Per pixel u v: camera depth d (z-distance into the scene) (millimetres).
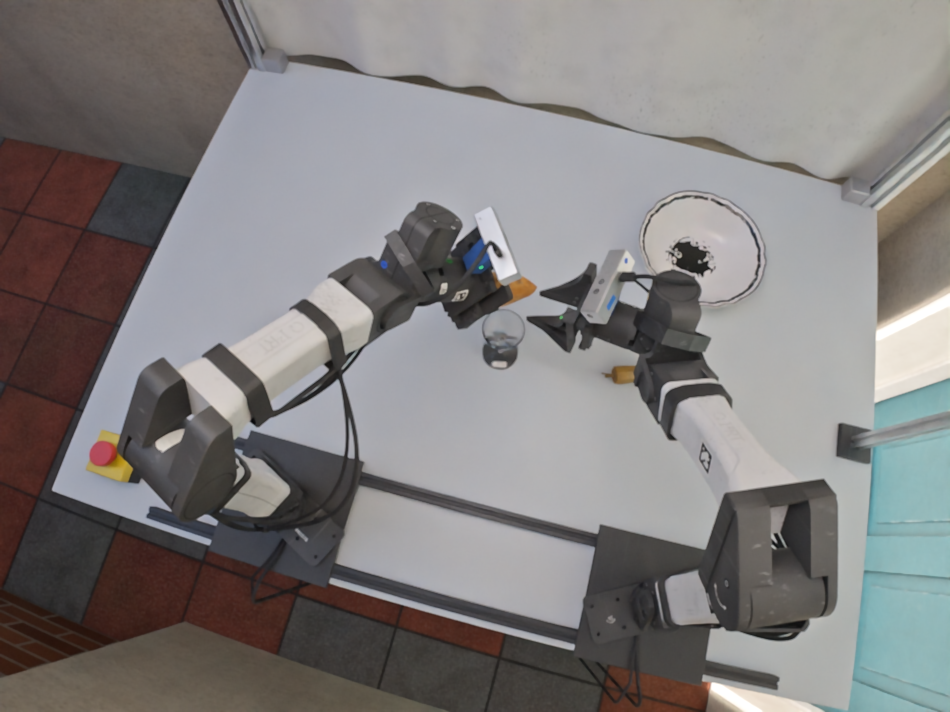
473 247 655
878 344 1191
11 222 1899
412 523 853
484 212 641
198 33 1220
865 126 913
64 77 1519
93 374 1727
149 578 1543
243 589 1541
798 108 925
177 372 435
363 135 1070
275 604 1531
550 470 880
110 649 1144
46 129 1868
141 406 434
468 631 1519
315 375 922
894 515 1287
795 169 1129
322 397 911
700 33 844
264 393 466
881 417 1431
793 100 912
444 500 848
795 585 429
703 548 845
